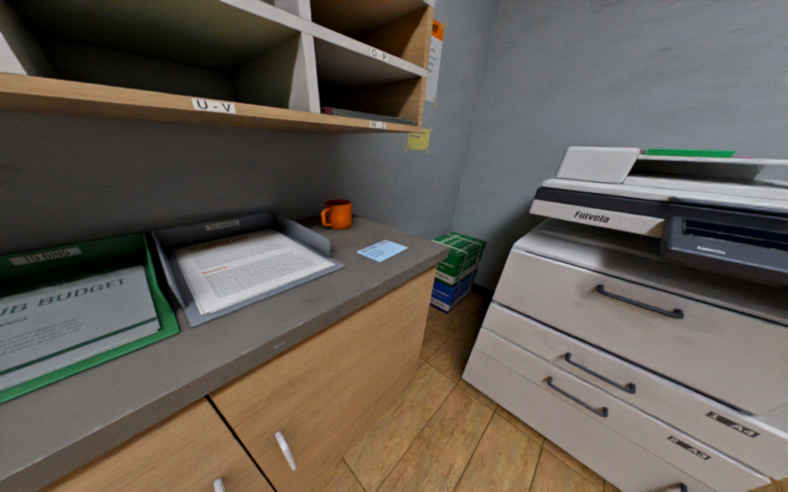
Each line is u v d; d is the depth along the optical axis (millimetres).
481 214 1433
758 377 417
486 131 1248
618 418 605
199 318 319
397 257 519
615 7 819
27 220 393
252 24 280
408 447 801
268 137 599
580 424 687
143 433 251
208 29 296
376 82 521
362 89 578
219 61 416
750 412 451
